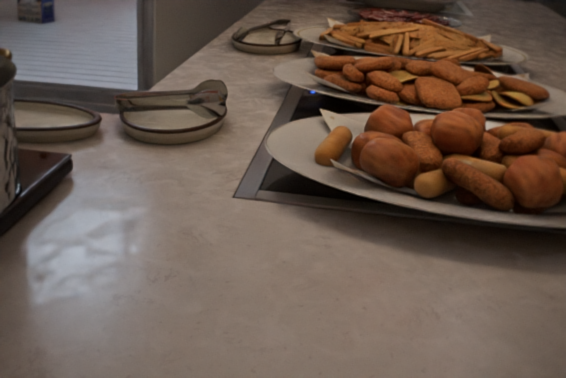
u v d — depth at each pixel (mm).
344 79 869
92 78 1559
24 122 743
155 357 386
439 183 558
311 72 951
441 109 816
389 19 1480
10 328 399
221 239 528
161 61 1483
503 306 455
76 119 761
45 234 516
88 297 439
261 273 484
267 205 591
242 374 377
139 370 374
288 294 460
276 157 614
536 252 532
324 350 403
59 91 1530
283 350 401
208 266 488
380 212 588
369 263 505
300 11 1640
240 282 471
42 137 699
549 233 566
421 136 642
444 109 814
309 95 927
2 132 481
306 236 541
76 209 561
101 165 654
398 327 428
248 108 855
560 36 1619
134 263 485
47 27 2157
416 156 575
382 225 566
